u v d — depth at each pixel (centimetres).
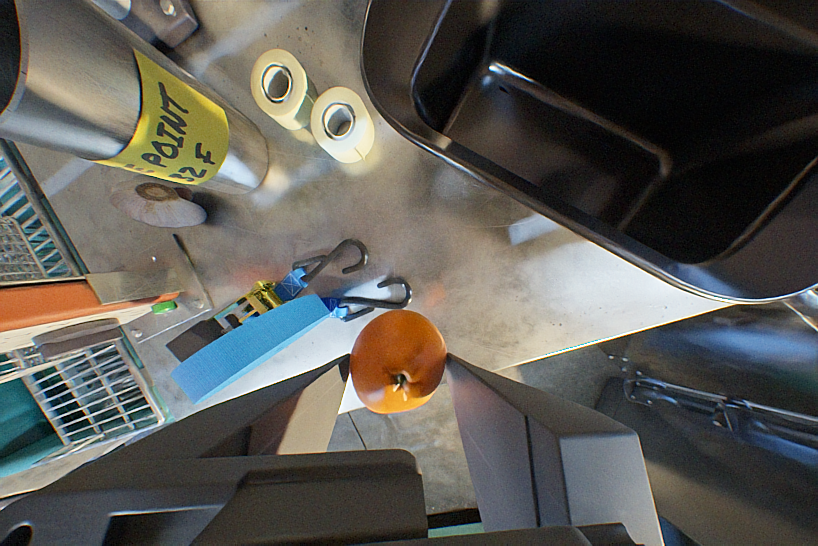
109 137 10.4
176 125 12.0
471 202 16.9
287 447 5.1
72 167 22.1
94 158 11.3
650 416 76.8
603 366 99.9
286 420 5.0
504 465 5.1
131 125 10.6
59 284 15.3
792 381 47.4
